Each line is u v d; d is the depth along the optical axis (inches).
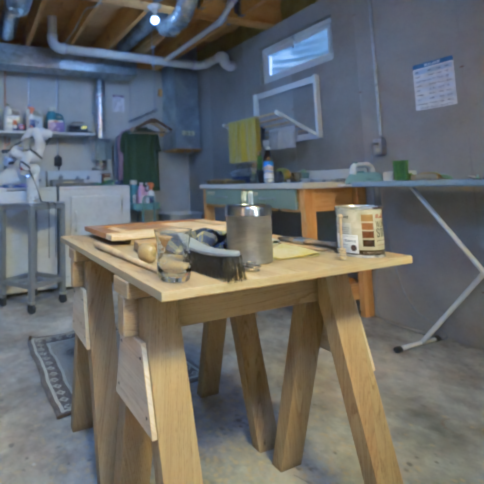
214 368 64.38
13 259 127.55
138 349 32.96
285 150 130.80
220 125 165.68
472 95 81.51
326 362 75.78
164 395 31.61
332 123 113.61
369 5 102.31
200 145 177.46
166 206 183.87
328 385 67.28
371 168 95.92
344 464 48.52
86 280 50.13
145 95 184.82
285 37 132.33
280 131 122.06
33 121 152.66
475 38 81.09
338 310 41.01
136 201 156.97
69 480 47.17
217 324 63.06
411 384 66.86
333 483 45.53
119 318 34.67
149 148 167.84
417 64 91.77
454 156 84.51
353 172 93.17
